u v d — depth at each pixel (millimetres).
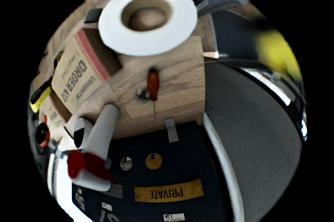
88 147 113
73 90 101
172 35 94
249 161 130
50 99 79
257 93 269
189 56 163
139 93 191
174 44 105
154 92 192
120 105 227
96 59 84
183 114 282
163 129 321
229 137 196
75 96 111
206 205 114
